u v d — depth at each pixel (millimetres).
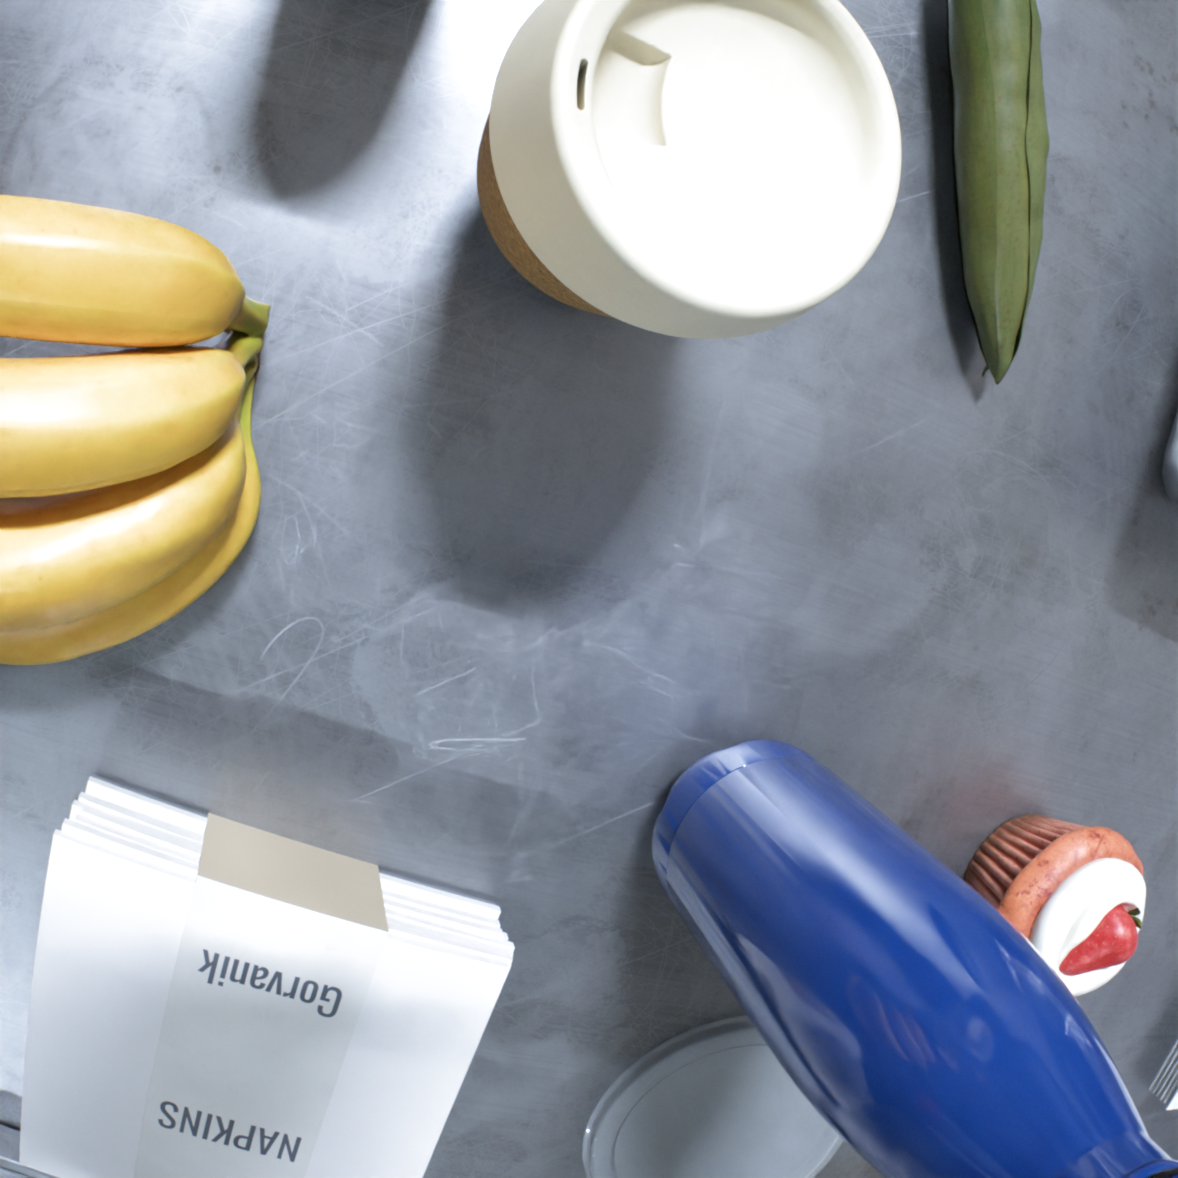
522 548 342
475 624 344
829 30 208
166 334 234
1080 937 360
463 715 350
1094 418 388
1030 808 423
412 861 357
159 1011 299
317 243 303
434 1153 389
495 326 323
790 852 290
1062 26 346
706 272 212
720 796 333
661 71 204
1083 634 410
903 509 374
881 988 230
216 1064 307
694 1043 406
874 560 376
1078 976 370
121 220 217
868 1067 220
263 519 318
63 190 275
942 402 369
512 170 203
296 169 295
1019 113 313
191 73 277
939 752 403
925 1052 211
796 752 356
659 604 358
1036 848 388
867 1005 230
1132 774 437
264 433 312
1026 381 376
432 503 331
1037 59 309
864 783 396
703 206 214
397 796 350
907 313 357
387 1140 331
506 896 369
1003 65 307
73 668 312
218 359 252
